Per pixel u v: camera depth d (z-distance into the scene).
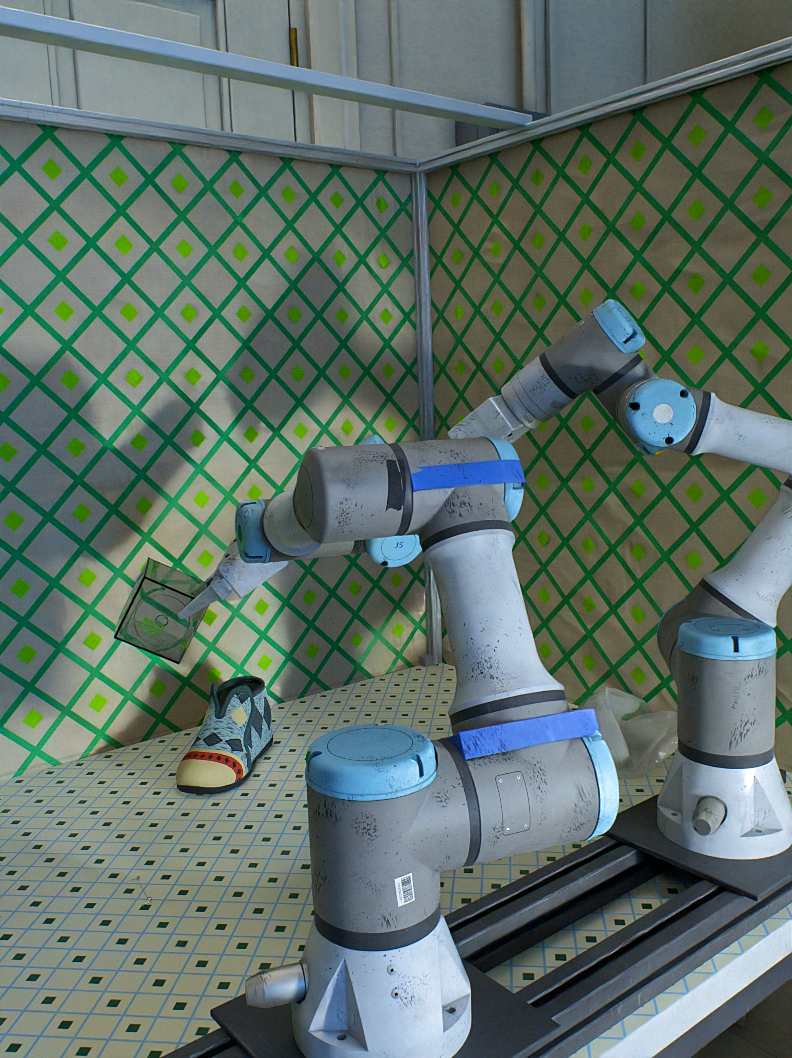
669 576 1.272
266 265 1.409
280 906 0.909
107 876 0.979
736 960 0.803
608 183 1.274
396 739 0.652
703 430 0.879
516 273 1.426
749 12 2.281
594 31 1.955
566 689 1.447
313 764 0.624
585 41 1.941
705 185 1.161
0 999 0.785
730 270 1.148
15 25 0.923
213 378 1.372
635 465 1.295
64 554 1.259
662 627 1.052
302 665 1.514
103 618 1.301
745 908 0.828
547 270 1.377
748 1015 1.924
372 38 1.619
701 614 0.993
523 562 1.487
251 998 0.634
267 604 1.463
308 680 1.524
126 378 1.291
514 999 0.689
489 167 1.444
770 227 1.102
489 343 1.489
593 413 1.342
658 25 2.078
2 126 1.164
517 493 0.752
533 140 1.367
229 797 1.157
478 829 0.632
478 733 0.655
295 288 1.443
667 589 1.277
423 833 0.618
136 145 1.270
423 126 1.704
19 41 1.271
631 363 0.985
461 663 0.709
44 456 1.232
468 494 0.729
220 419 1.384
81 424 1.258
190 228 1.329
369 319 1.535
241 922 0.885
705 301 1.180
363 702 1.484
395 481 0.715
